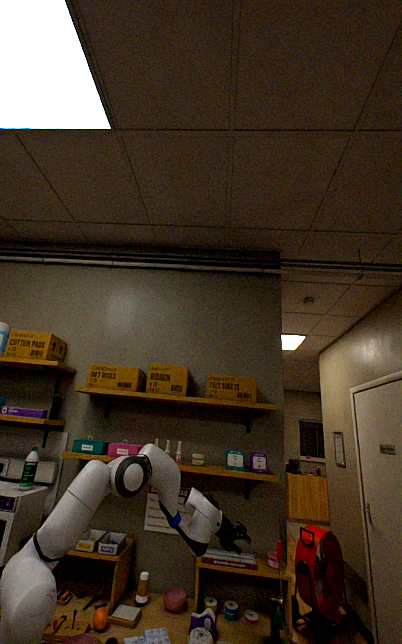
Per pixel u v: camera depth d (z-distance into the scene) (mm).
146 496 1539
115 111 1193
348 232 1722
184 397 1496
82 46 983
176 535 1472
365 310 2678
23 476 1407
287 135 1211
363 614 2556
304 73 1007
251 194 1531
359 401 2812
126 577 1378
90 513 751
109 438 1648
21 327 1915
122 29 943
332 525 3320
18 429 1692
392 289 2286
